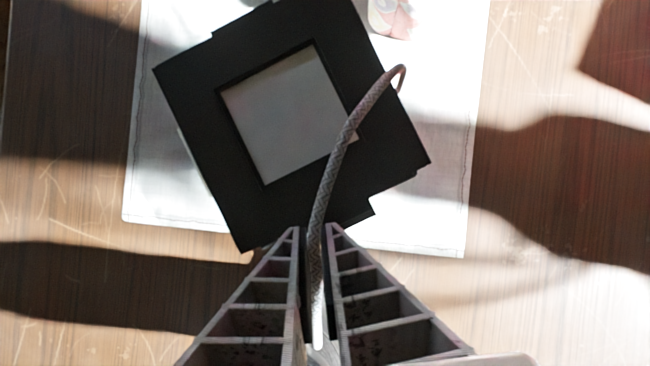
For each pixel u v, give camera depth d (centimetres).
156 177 27.7
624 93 25.3
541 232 25.8
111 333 28.2
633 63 25.2
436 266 26.4
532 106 25.7
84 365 28.4
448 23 26.0
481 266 26.2
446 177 26.2
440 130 26.1
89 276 28.3
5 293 28.8
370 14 24.6
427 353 6.7
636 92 25.2
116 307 28.2
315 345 12.2
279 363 6.3
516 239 26.0
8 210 28.7
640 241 25.4
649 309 25.4
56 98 28.3
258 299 8.3
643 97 25.2
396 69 11.5
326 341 17.5
